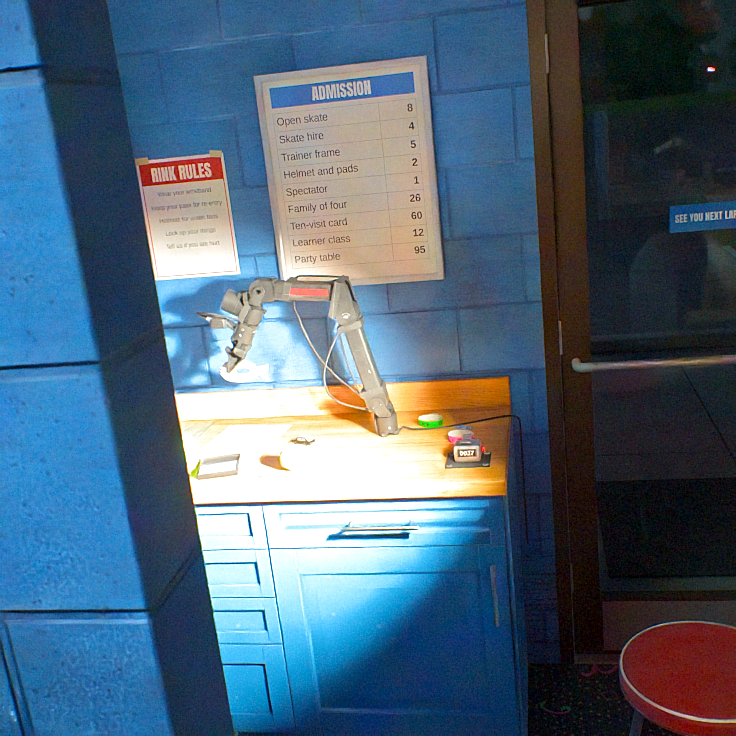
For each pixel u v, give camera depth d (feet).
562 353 8.705
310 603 7.771
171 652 2.404
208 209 8.733
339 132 8.286
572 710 8.831
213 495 7.486
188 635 2.520
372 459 7.767
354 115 8.219
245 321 8.103
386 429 8.257
